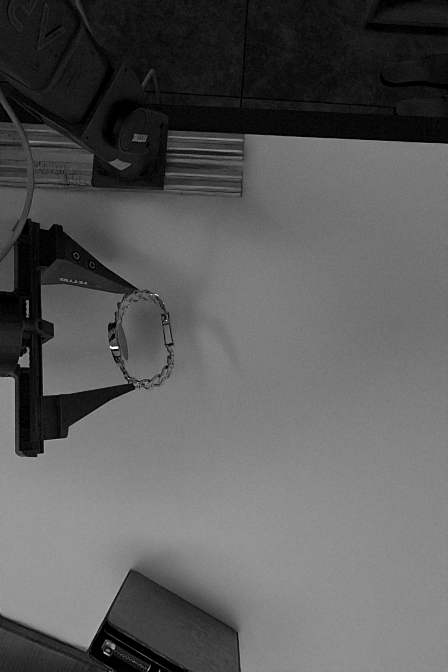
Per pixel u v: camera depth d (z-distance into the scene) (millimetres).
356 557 428
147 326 456
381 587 425
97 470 438
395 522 433
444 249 468
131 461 439
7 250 299
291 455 440
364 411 446
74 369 450
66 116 296
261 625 420
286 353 453
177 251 466
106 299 459
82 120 317
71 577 425
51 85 261
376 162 480
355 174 478
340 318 458
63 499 434
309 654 417
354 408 446
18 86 284
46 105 290
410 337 456
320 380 450
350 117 489
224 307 459
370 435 443
